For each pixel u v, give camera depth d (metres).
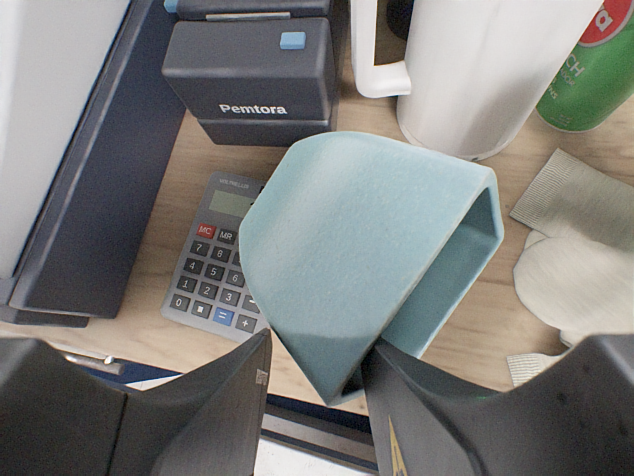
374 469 0.364
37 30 0.237
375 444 0.110
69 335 0.334
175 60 0.276
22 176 0.241
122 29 0.308
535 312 0.282
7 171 0.231
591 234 0.294
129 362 0.581
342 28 0.350
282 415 0.778
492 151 0.320
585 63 0.269
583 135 0.327
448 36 0.221
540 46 0.208
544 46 0.208
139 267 0.346
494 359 0.280
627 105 0.330
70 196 0.263
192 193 0.363
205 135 0.384
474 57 0.222
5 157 0.228
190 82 0.281
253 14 0.276
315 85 0.267
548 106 0.321
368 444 0.716
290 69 0.259
